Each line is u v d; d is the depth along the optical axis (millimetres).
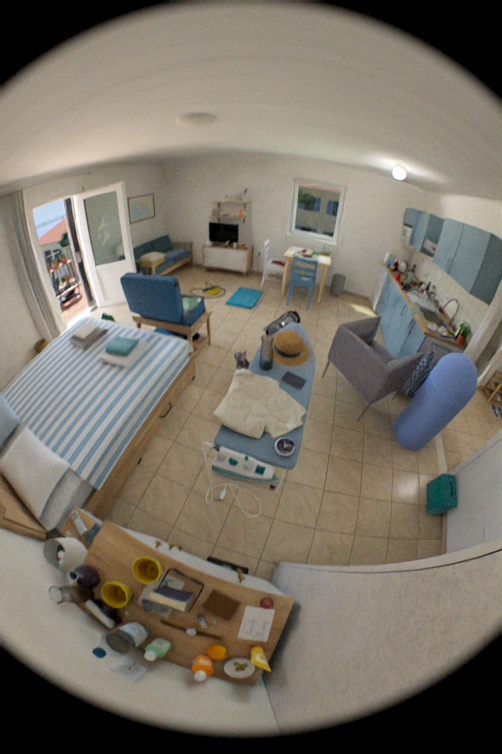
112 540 622
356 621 224
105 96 444
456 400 1265
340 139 1394
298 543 1289
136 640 273
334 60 249
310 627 347
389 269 3202
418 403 1641
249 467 822
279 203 3550
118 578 510
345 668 118
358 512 1431
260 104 877
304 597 522
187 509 1459
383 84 303
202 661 273
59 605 285
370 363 1758
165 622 409
